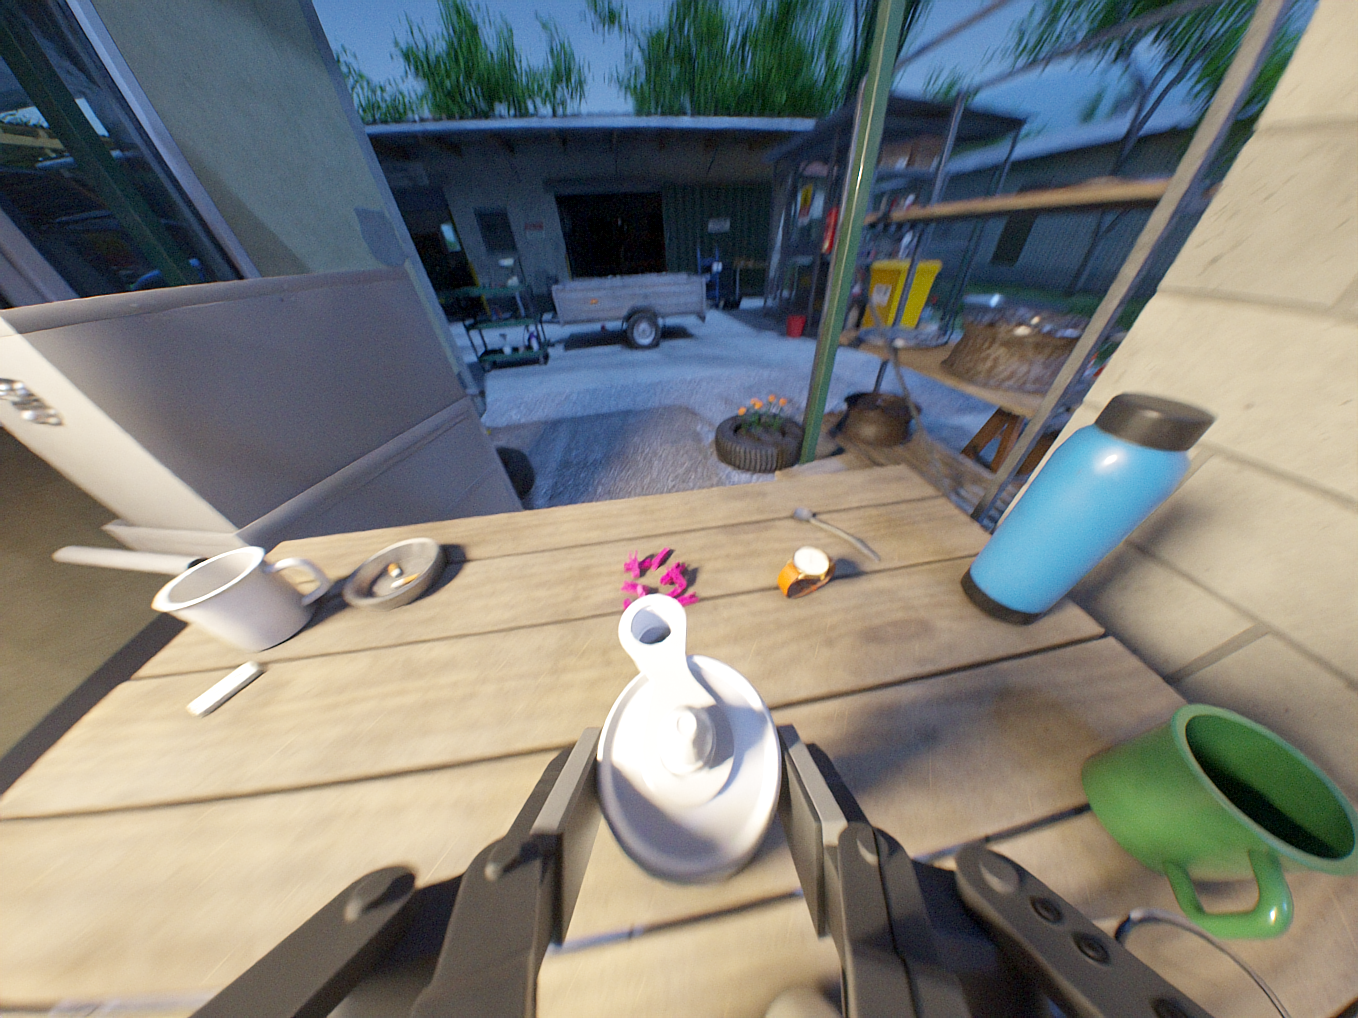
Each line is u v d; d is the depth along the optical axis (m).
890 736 0.268
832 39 16.503
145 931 0.189
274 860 0.220
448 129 4.592
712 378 3.320
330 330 0.628
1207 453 0.477
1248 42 0.427
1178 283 0.475
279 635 0.355
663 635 0.128
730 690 0.095
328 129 1.536
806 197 4.194
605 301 4.134
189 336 0.449
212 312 0.471
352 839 0.229
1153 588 0.559
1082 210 0.880
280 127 1.285
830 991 0.172
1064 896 0.192
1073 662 0.305
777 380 3.199
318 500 0.617
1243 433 0.438
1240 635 0.465
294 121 1.352
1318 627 0.392
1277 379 0.402
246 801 0.246
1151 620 0.566
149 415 0.417
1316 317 0.364
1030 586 0.304
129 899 0.200
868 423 1.655
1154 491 0.223
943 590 0.378
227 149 1.077
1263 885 0.139
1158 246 0.590
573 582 0.415
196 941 0.188
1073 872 0.200
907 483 0.551
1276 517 0.419
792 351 4.044
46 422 0.387
